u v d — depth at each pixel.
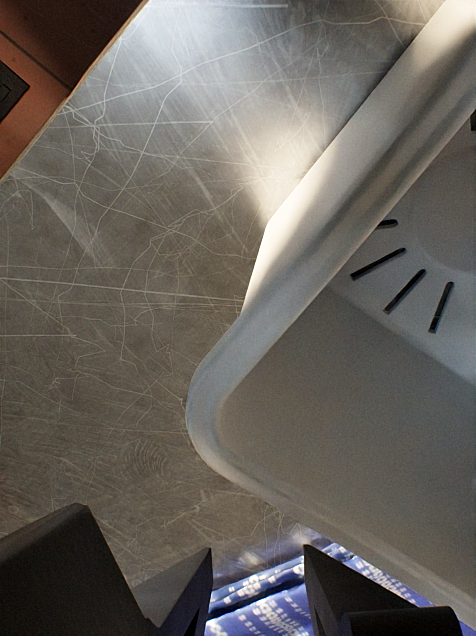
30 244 0.347
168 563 0.421
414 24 0.304
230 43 0.309
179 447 0.390
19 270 0.353
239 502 0.403
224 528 0.410
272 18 0.305
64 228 0.344
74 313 0.361
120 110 0.322
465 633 0.420
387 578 0.400
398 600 0.194
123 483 0.400
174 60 0.313
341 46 0.308
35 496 0.405
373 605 0.192
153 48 0.311
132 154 0.329
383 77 0.313
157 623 0.188
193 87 0.317
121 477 0.399
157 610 0.195
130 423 0.385
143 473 0.397
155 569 0.423
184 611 0.207
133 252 0.347
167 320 0.361
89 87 0.318
